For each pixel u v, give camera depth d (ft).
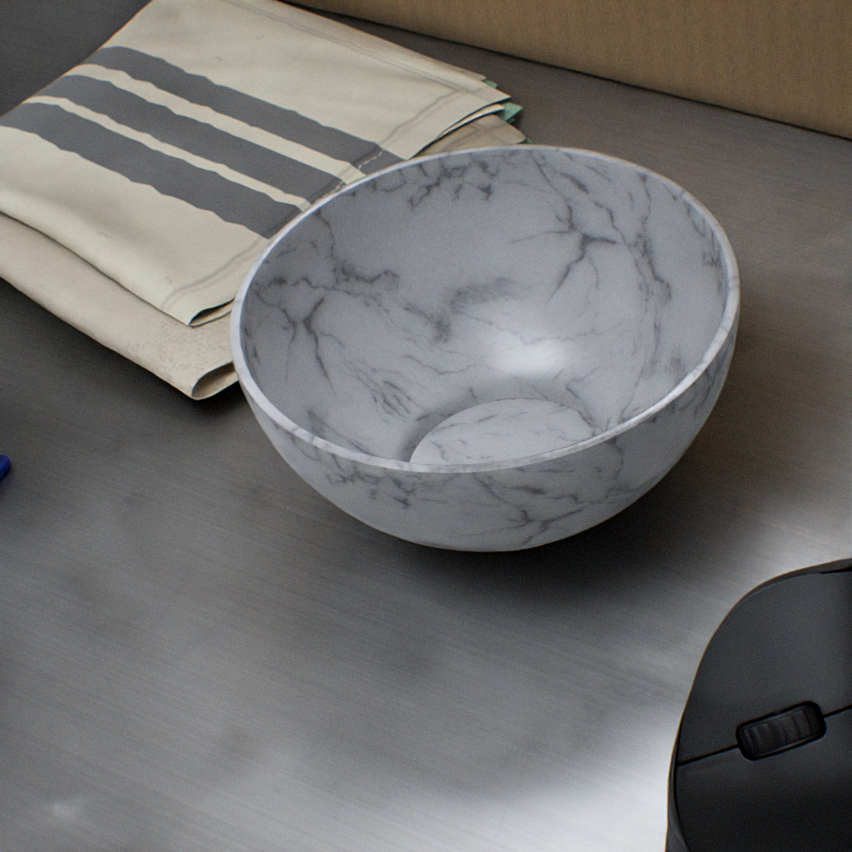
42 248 2.452
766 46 2.472
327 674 2.044
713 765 1.751
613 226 2.202
